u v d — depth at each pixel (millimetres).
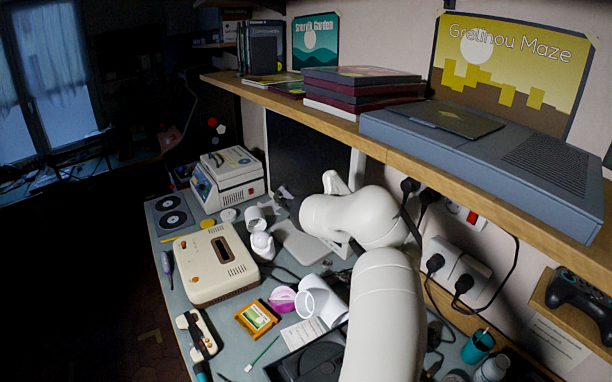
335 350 525
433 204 561
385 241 290
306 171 731
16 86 1329
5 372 918
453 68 460
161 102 2158
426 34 483
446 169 270
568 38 272
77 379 1042
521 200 208
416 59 525
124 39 1734
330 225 356
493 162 231
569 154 271
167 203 1045
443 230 602
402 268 225
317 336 595
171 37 1655
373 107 405
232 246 759
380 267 228
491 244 500
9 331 1146
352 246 316
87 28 1515
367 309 200
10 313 1259
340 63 721
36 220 1814
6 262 1652
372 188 303
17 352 1049
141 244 2070
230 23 1011
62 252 1606
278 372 507
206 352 521
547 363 414
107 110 1915
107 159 1542
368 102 404
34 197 1336
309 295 644
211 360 526
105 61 1715
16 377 922
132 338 1346
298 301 627
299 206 463
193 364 512
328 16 688
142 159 1781
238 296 688
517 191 210
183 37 1633
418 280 225
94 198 1800
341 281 715
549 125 343
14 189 1390
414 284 215
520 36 333
